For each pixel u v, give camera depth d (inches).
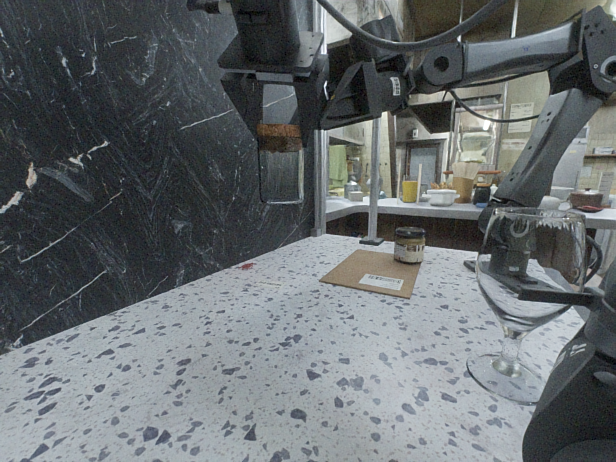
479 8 77.80
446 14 81.10
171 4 16.11
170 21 16.19
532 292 2.87
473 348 11.87
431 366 10.79
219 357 11.41
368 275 20.37
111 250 14.82
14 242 11.42
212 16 18.66
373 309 15.48
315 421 8.39
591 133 178.34
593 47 14.47
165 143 16.83
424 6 77.28
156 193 16.68
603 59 14.56
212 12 9.55
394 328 13.53
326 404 9.03
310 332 13.24
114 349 11.90
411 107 106.90
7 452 7.25
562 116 15.85
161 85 16.19
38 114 11.64
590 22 14.21
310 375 10.37
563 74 16.71
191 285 19.00
